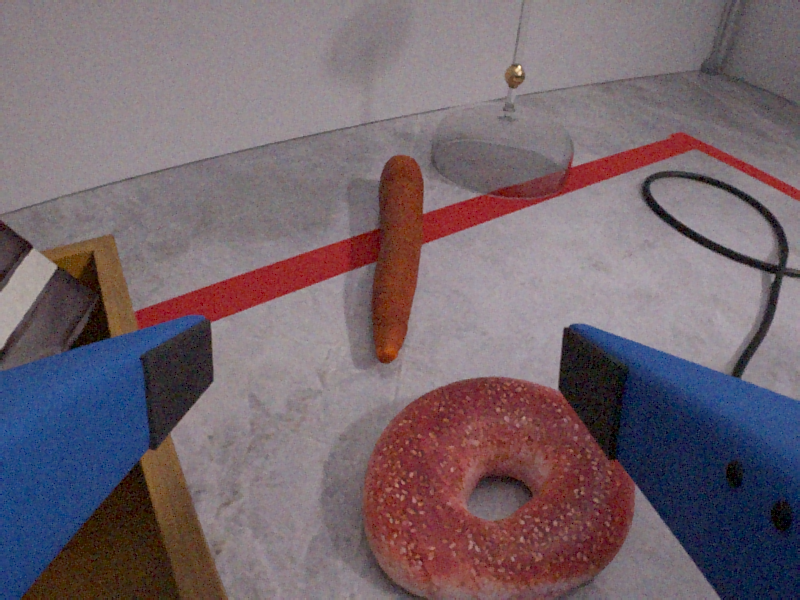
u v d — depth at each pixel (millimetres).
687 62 724
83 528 169
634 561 179
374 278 271
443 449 184
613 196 393
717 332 280
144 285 277
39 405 53
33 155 316
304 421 219
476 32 477
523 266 314
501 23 488
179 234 316
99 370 66
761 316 294
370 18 408
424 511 168
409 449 184
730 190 420
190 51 343
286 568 171
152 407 77
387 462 182
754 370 259
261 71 381
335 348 252
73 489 57
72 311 157
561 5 519
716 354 266
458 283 297
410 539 163
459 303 284
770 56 698
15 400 52
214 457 202
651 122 535
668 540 186
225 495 190
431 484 175
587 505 168
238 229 323
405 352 253
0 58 274
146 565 162
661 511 63
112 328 165
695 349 268
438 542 161
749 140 532
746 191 427
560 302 290
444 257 315
